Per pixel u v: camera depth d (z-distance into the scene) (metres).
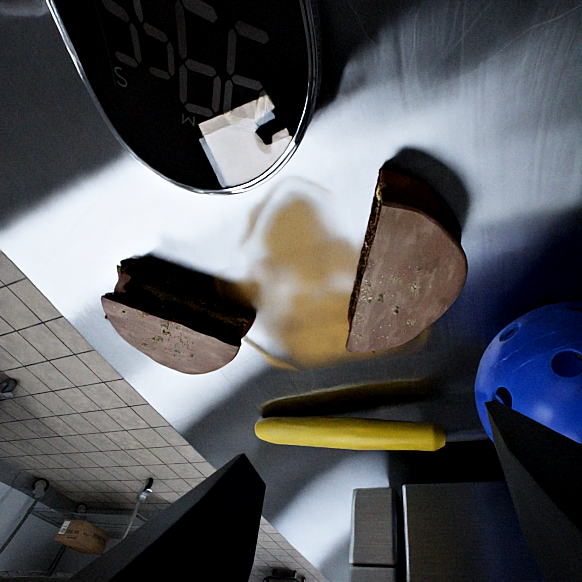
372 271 0.127
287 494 0.339
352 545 0.239
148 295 0.167
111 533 2.952
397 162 0.125
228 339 0.167
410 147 0.121
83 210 0.156
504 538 0.209
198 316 0.170
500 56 0.102
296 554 3.526
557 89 0.106
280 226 0.148
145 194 0.147
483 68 0.104
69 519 2.860
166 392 0.247
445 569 0.210
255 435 0.271
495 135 0.115
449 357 0.187
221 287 0.176
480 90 0.107
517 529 0.210
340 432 0.219
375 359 0.195
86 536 2.768
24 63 0.123
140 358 0.225
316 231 0.147
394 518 0.242
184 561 0.054
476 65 0.104
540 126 0.112
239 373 0.221
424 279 0.127
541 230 0.134
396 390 0.211
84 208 0.155
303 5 0.086
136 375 0.238
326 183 0.134
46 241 0.171
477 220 0.135
